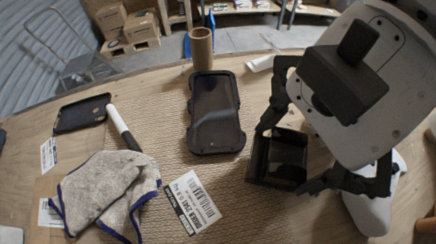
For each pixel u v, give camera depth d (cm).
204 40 26.1
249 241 17.4
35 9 76.0
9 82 61.4
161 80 32.0
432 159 20.1
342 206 18.8
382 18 5.9
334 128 10.5
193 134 23.8
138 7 184.0
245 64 33.8
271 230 17.9
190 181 21.4
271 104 16.7
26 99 76.5
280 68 15.6
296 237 17.5
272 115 16.7
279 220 18.5
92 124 26.5
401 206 17.1
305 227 18.0
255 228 18.2
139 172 19.4
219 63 34.1
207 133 23.8
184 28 208.8
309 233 17.6
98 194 17.7
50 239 15.8
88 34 161.8
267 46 181.6
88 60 105.6
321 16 235.4
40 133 26.4
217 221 18.8
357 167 9.5
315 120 12.0
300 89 12.6
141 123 26.4
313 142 24.3
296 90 13.0
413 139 23.1
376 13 6.1
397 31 5.4
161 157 23.3
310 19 231.7
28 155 23.6
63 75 99.4
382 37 6.2
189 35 26.3
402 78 5.9
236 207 19.6
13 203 18.0
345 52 5.5
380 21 6.0
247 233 17.9
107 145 24.4
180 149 23.9
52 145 24.8
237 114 25.0
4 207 17.1
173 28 210.7
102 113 28.1
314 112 11.9
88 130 26.4
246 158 23.0
